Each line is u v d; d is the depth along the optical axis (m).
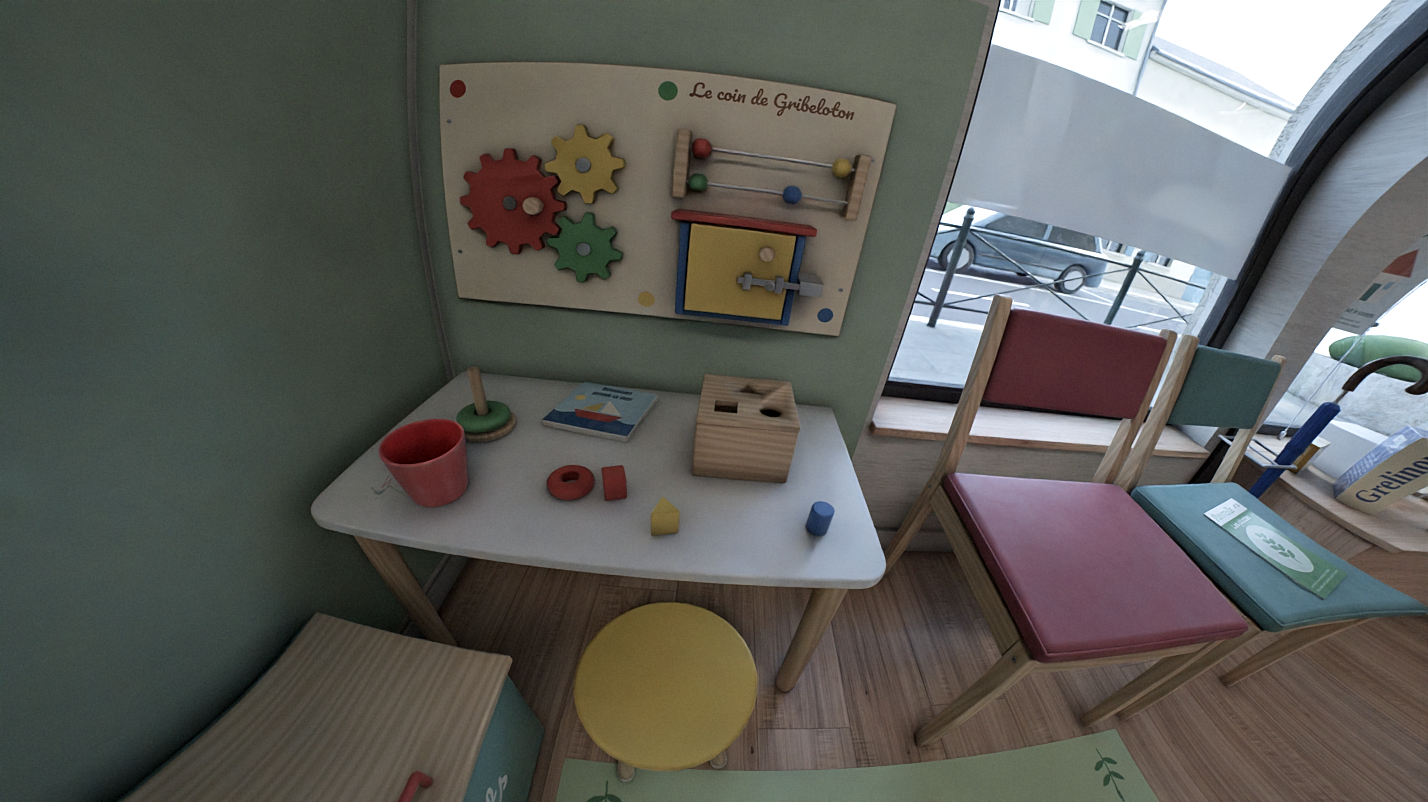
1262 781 0.621
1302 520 0.860
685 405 0.835
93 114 0.246
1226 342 0.998
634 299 0.757
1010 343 0.725
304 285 0.447
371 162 0.516
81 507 0.256
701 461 0.633
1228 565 0.617
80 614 0.264
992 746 0.697
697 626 0.643
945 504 0.802
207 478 0.330
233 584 0.354
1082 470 1.056
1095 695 0.793
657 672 0.565
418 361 0.723
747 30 0.551
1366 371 0.742
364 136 0.486
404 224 0.625
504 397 0.767
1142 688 0.631
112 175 0.252
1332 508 0.809
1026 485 0.792
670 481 0.630
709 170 0.647
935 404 1.052
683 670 0.574
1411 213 0.683
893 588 1.051
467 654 0.458
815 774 0.640
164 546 0.296
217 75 0.293
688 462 0.677
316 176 0.424
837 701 0.774
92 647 0.271
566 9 0.518
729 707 0.533
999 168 0.797
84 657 0.269
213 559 0.334
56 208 0.237
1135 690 0.643
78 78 0.242
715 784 0.608
